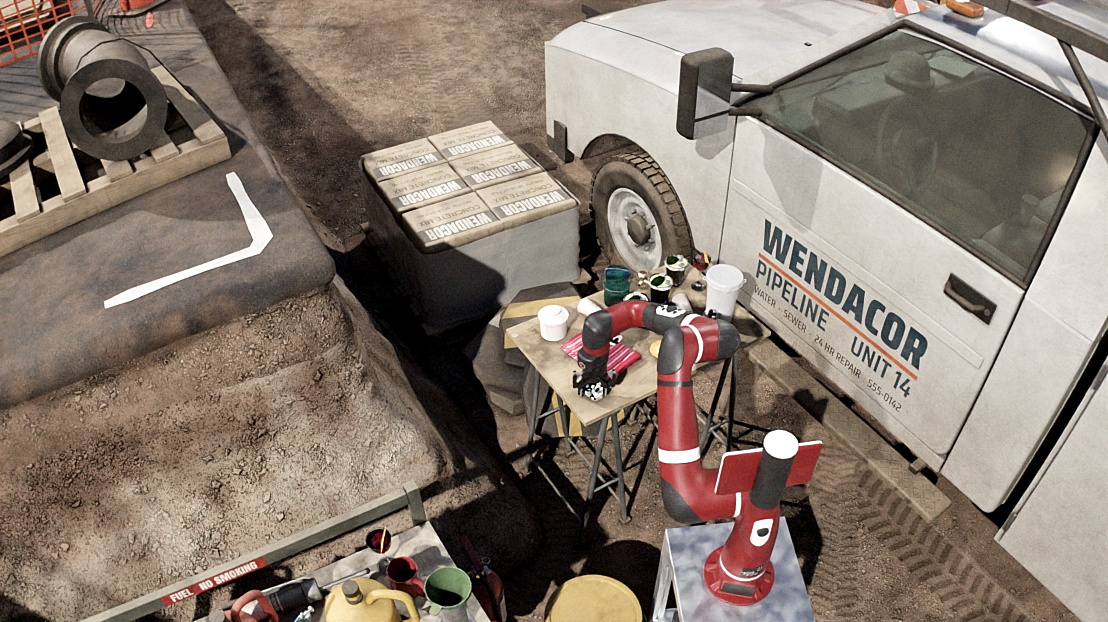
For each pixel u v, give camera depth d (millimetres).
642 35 3579
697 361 1963
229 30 6002
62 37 2711
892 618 2657
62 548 2190
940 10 2266
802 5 3792
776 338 3884
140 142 2536
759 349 3249
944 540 2904
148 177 2550
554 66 3979
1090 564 1987
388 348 3382
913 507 2612
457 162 4109
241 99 5527
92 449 2131
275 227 2362
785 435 1757
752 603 2056
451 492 2828
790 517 3054
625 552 2964
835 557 2891
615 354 2657
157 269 2214
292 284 2223
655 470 3273
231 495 2419
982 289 2146
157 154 2569
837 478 3192
